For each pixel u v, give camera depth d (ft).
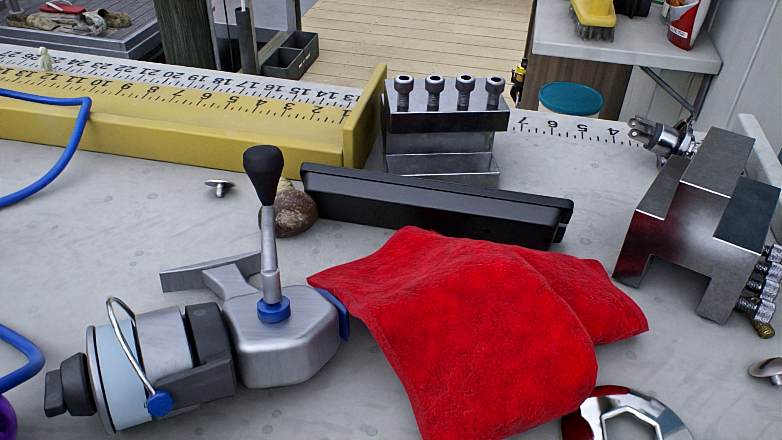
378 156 1.554
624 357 1.057
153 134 1.454
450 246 1.079
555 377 0.870
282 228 1.245
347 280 1.093
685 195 1.041
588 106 3.839
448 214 1.213
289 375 0.916
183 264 1.211
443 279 0.963
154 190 1.407
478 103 1.338
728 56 2.595
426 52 9.609
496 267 0.967
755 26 2.350
